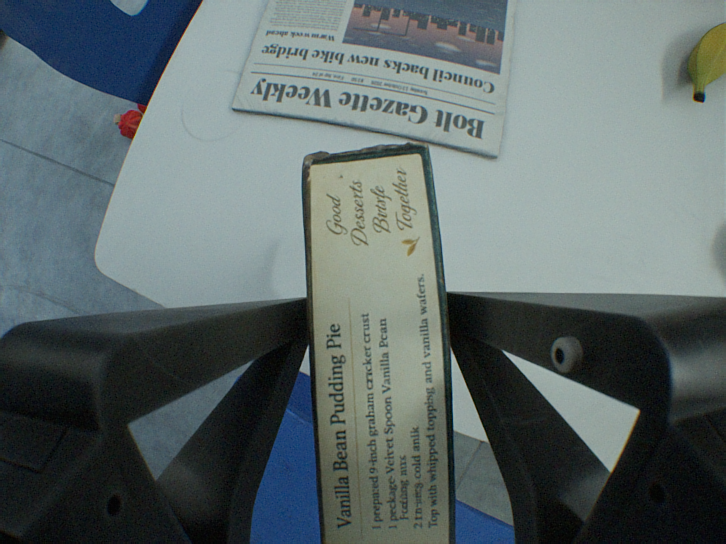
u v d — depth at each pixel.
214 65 0.264
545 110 0.242
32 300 1.112
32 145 1.097
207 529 0.050
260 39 0.254
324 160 0.094
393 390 0.079
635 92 0.233
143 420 1.076
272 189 0.263
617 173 0.238
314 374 0.081
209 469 0.057
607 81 0.235
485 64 0.240
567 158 0.242
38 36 0.287
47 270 1.099
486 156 0.248
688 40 0.224
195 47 0.266
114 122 1.022
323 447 0.077
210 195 0.267
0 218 1.123
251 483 0.060
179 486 0.054
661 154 0.233
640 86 0.232
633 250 0.239
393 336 0.081
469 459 0.983
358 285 0.085
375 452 0.076
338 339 0.082
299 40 0.252
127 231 0.275
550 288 0.247
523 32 0.241
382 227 0.087
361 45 0.247
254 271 0.266
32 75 1.094
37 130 1.093
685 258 0.234
